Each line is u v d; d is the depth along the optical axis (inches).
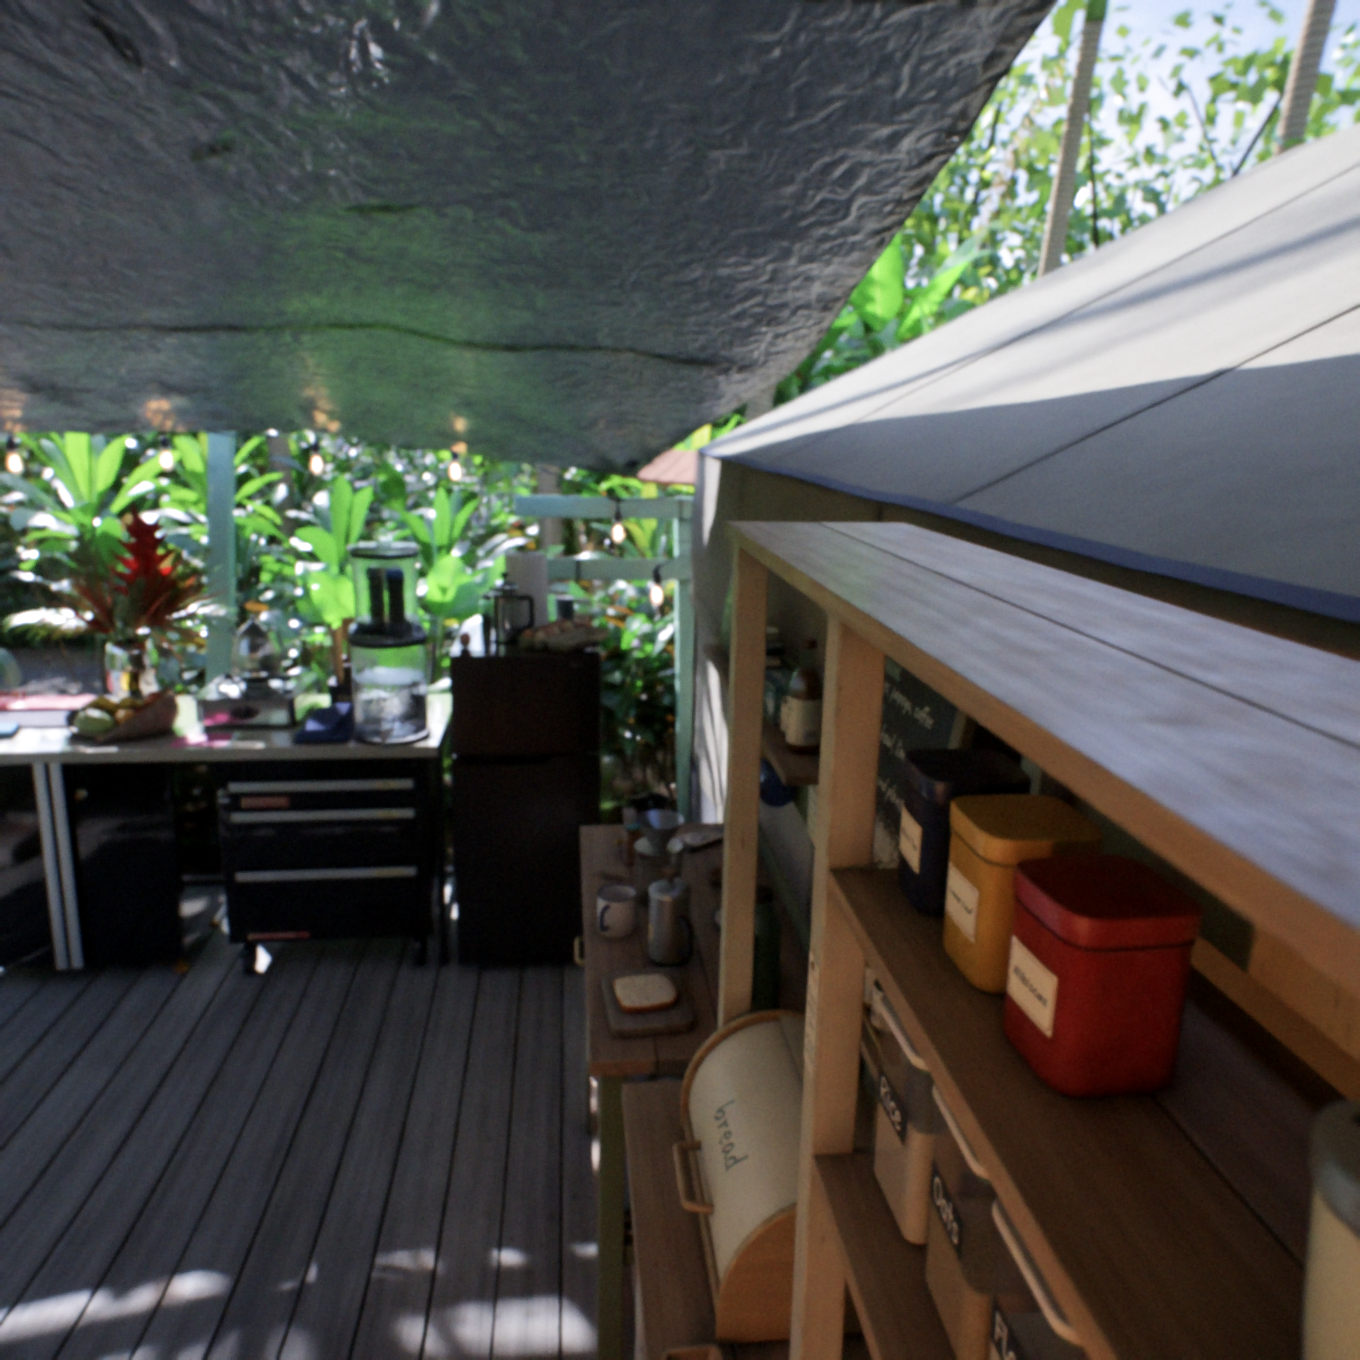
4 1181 110.55
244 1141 114.94
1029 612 32.87
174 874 142.79
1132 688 23.34
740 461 123.75
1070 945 25.14
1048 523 48.96
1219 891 14.83
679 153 73.09
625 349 116.62
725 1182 52.65
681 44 60.95
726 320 104.59
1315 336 58.28
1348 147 133.33
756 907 74.14
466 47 61.87
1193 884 31.55
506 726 141.00
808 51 61.91
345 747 137.87
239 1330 92.77
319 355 123.13
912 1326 33.87
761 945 74.16
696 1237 55.10
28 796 138.06
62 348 117.98
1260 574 33.78
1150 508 44.70
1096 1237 21.61
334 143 73.27
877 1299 34.80
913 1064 35.37
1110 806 17.69
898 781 52.76
